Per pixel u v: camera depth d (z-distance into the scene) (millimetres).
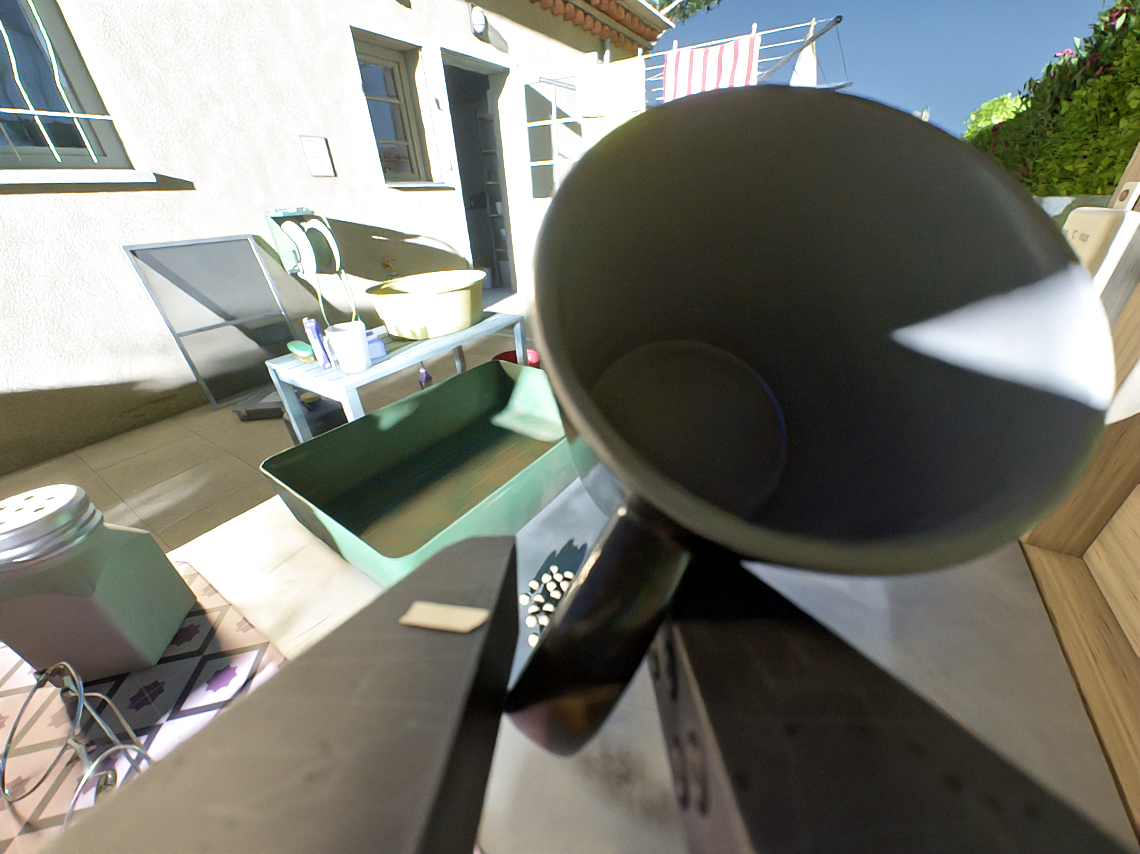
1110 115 1613
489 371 453
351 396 1293
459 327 1719
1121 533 232
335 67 2706
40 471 1928
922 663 206
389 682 53
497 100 4153
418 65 3263
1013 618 225
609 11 4713
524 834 156
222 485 1780
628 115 2188
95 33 1862
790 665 56
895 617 228
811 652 58
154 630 217
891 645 215
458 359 2246
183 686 207
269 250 2630
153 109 2069
